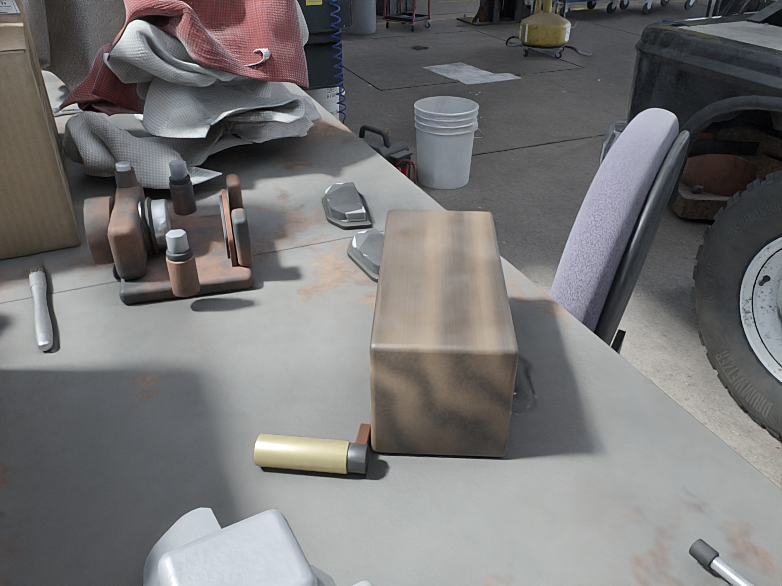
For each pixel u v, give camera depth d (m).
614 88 4.721
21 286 0.622
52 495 0.408
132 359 0.526
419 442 0.429
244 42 0.819
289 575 0.222
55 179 0.649
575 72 5.131
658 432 0.457
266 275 0.641
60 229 0.674
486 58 5.548
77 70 1.229
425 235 0.514
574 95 4.560
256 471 0.425
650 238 0.857
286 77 0.834
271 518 0.242
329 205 0.744
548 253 2.582
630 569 0.365
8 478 0.420
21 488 0.413
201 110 0.825
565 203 2.993
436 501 0.405
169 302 0.598
